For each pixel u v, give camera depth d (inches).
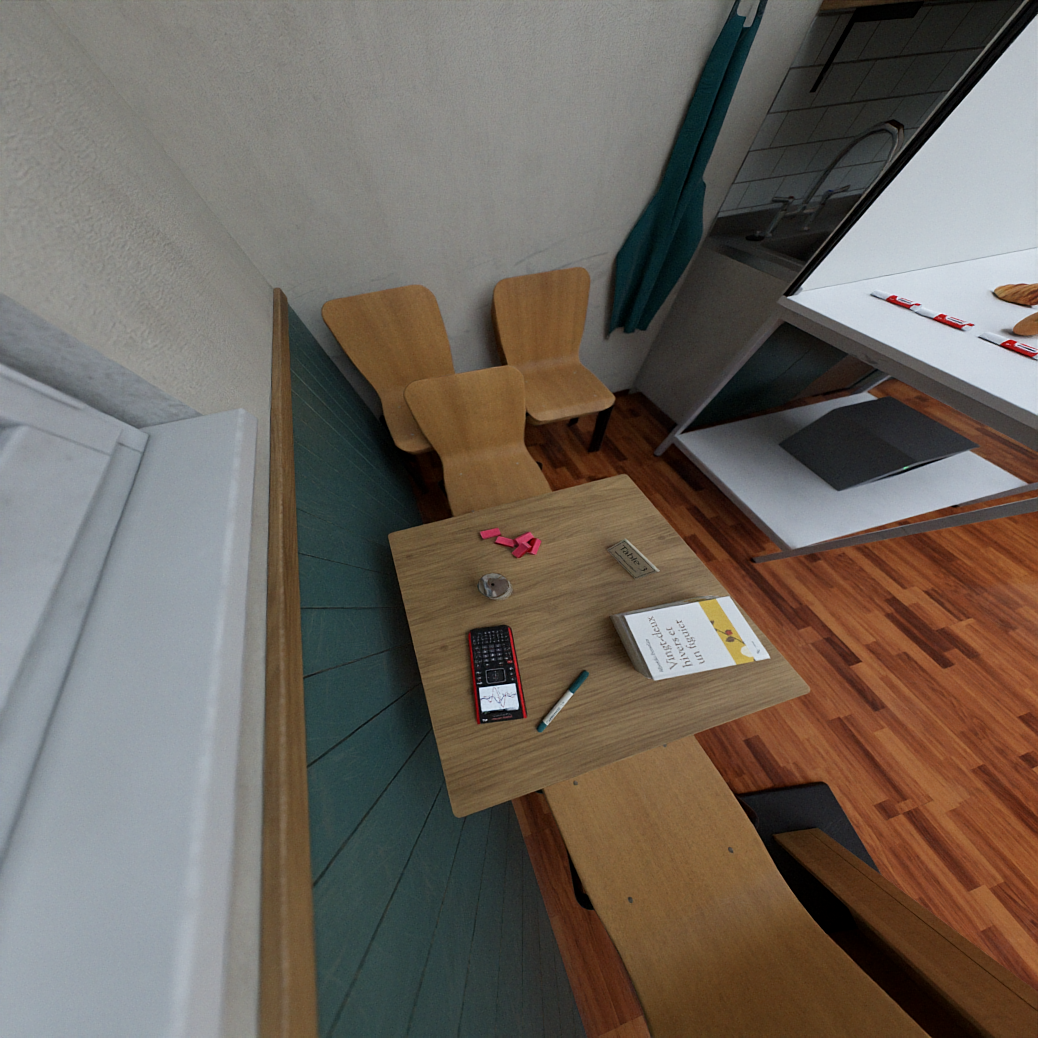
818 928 18.87
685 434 56.08
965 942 21.83
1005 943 28.97
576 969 29.39
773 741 37.97
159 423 15.75
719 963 18.67
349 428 38.74
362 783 14.84
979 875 31.31
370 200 30.66
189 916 6.45
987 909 30.11
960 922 29.76
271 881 9.50
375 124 26.31
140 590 10.56
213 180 26.76
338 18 21.52
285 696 12.39
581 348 57.32
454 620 21.60
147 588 10.59
